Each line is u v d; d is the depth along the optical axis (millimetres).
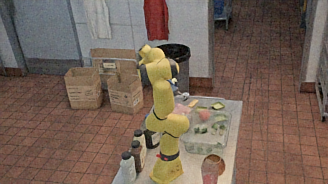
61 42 5325
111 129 4262
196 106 2867
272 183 3337
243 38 6402
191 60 4827
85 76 4767
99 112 4612
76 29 5025
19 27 5373
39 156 3933
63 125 4416
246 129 4069
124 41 4933
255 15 7404
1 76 5749
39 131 4345
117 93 4434
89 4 4740
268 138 3904
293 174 3421
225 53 5909
